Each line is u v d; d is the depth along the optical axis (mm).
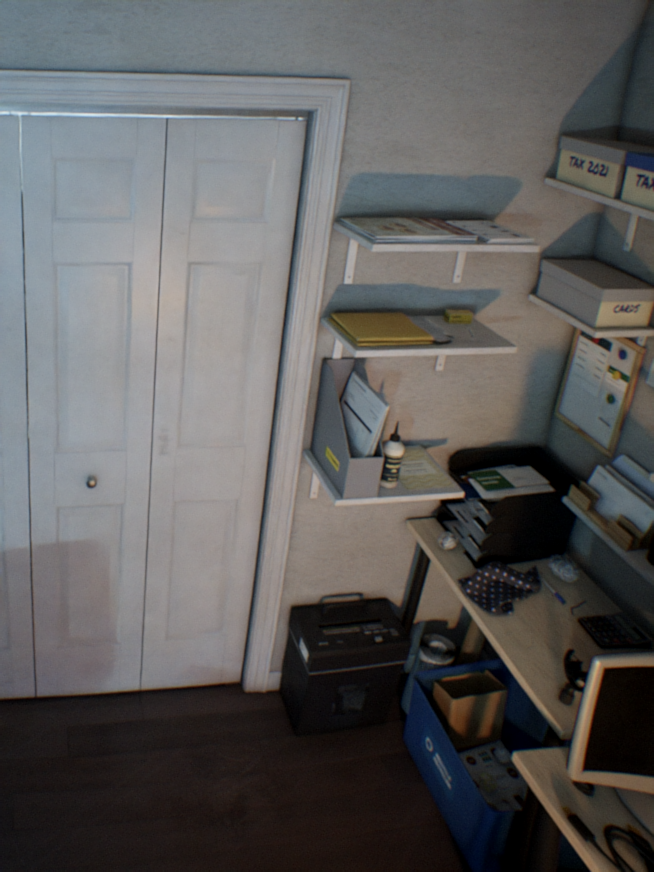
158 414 2077
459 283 2002
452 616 2493
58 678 2409
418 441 2184
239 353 2037
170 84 1703
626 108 1849
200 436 2124
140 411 2067
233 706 2427
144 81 1691
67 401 2030
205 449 2140
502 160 1882
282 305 1996
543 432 2236
